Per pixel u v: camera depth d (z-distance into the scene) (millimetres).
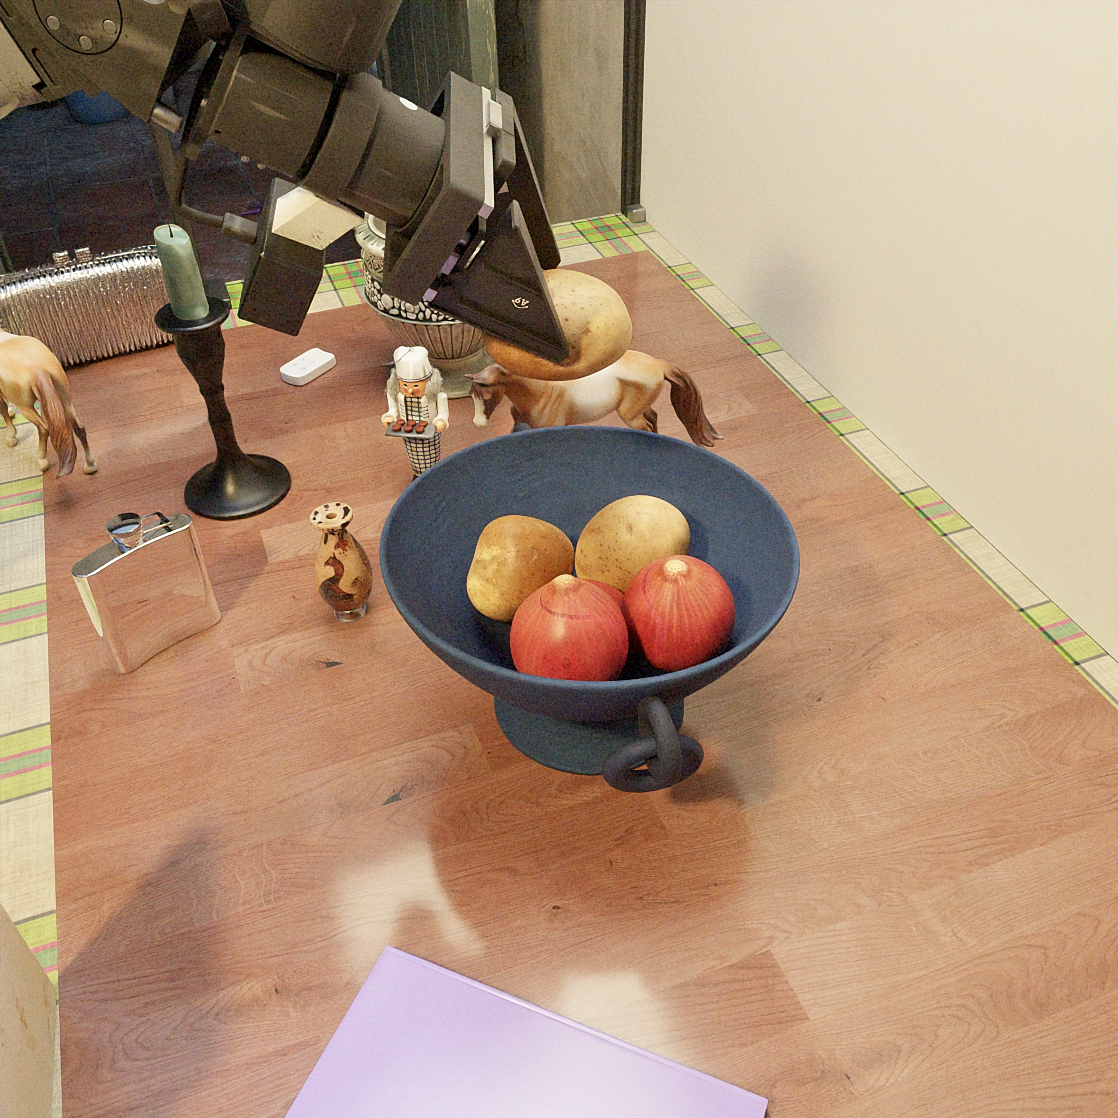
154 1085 590
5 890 686
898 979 628
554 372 605
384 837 708
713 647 653
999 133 796
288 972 639
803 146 1039
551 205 1910
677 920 659
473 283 549
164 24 453
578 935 653
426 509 742
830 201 1019
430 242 515
